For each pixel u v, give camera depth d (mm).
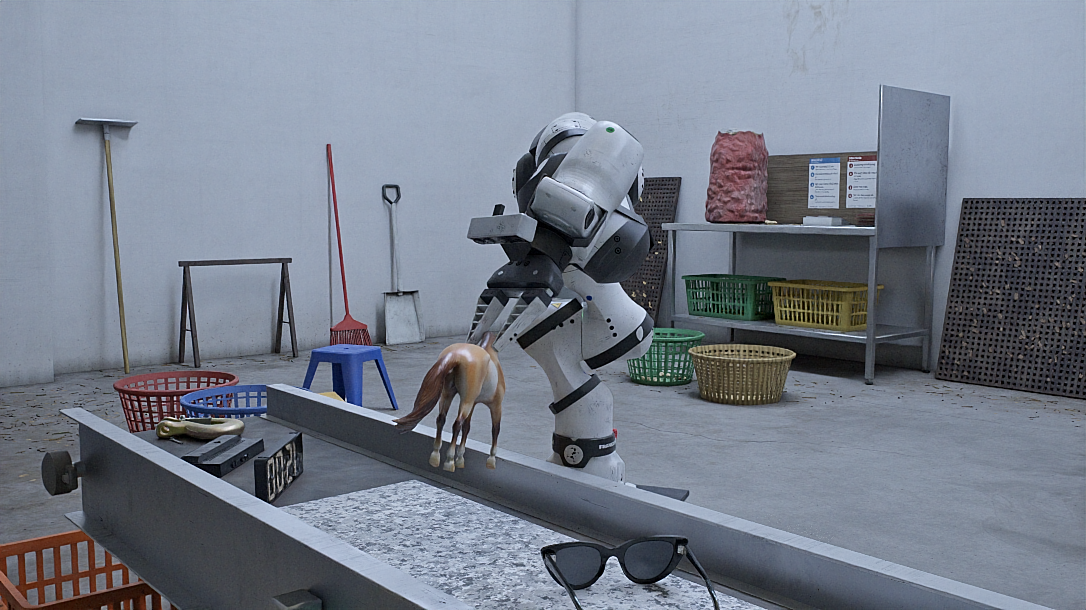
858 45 5721
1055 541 2659
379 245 6503
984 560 2514
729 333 6449
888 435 3919
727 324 5722
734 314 5938
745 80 6337
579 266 1319
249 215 5897
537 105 7297
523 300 1109
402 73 6518
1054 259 4874
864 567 877
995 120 5151
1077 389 4696
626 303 1823
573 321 1828
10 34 4757
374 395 4705
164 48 5493
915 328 5458
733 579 984
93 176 5298
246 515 1028
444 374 955
